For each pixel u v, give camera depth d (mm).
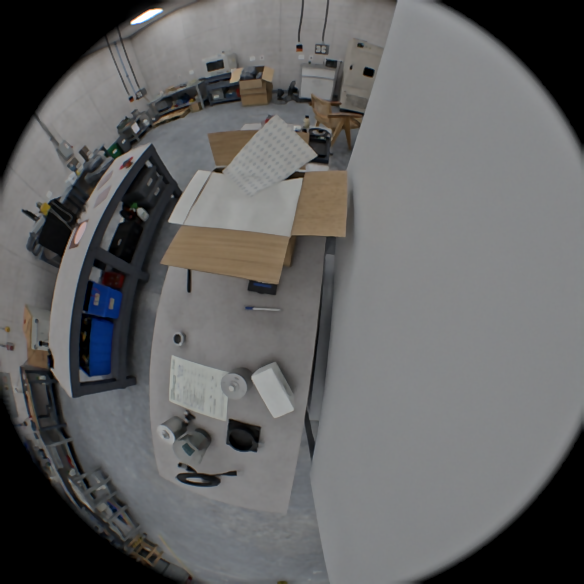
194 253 439
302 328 655
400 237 247
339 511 181
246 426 536
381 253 316
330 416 468
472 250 109
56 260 879
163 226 1721
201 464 464
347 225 597
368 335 333
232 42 1223
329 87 2264
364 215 424
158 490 792
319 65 1832
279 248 463
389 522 69
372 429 223
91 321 860
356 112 2739
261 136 446
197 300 661
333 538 123
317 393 1169
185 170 1985
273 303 674
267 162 544
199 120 2498
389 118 238
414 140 177
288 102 2727
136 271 1337
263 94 2395
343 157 2129
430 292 171
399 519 62
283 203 557
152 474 883
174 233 1698
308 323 661
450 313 134
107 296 990
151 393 537
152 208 1458
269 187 577
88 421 875
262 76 1929
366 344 334
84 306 891
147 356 1340
